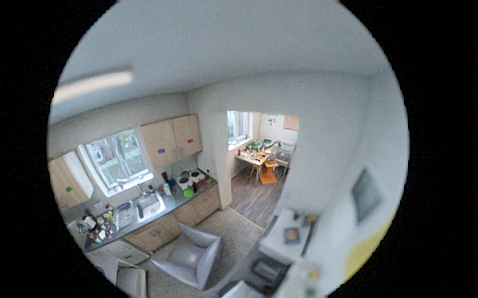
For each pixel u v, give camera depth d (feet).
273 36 0.743
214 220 5.958
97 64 0.458
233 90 3.092
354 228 0.531
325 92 1.453
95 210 2.101
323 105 1.580
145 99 3.638
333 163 1.700
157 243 3.344
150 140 3.519
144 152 4.167
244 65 1.845
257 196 7.769
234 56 1.397
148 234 2.991
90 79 0.544
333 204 1.570
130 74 1.004
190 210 4.735
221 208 6.774
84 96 0.871
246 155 9.272
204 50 1.117
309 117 1.891
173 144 4.334
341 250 0.512
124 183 3.833
